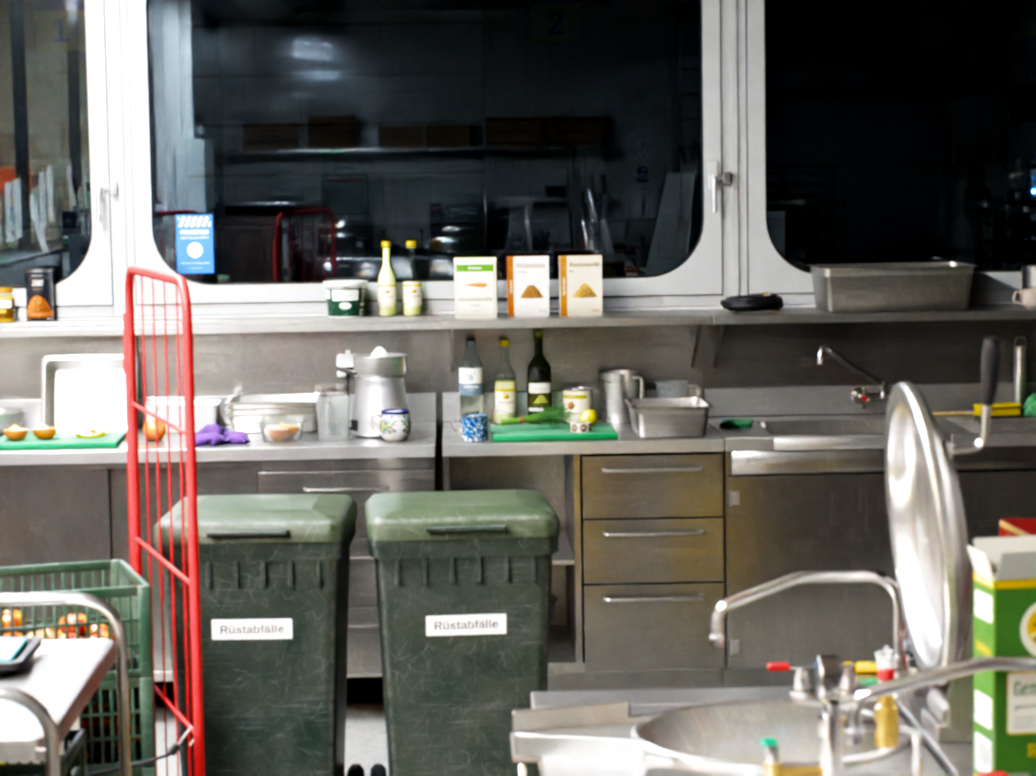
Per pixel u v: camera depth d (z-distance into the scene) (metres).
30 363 8.658
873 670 5.205
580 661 8.119
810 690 4.282
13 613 5.643
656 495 8.055
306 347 8.677
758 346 8.713
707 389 8.698
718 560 8.080
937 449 3.759
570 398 8.522
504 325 8.344
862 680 5.095
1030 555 3.561
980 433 3.786
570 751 3.861
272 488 8.028
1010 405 8.503
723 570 8.084
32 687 4.702
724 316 8.360
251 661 6.332
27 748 4.246
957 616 3.746
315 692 6.343
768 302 8.416
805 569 8.090
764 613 8.100
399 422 8.091
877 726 3.644
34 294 8.536
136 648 5.904
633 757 3.835
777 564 8.086
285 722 6.357
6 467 8.022
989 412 3.776
